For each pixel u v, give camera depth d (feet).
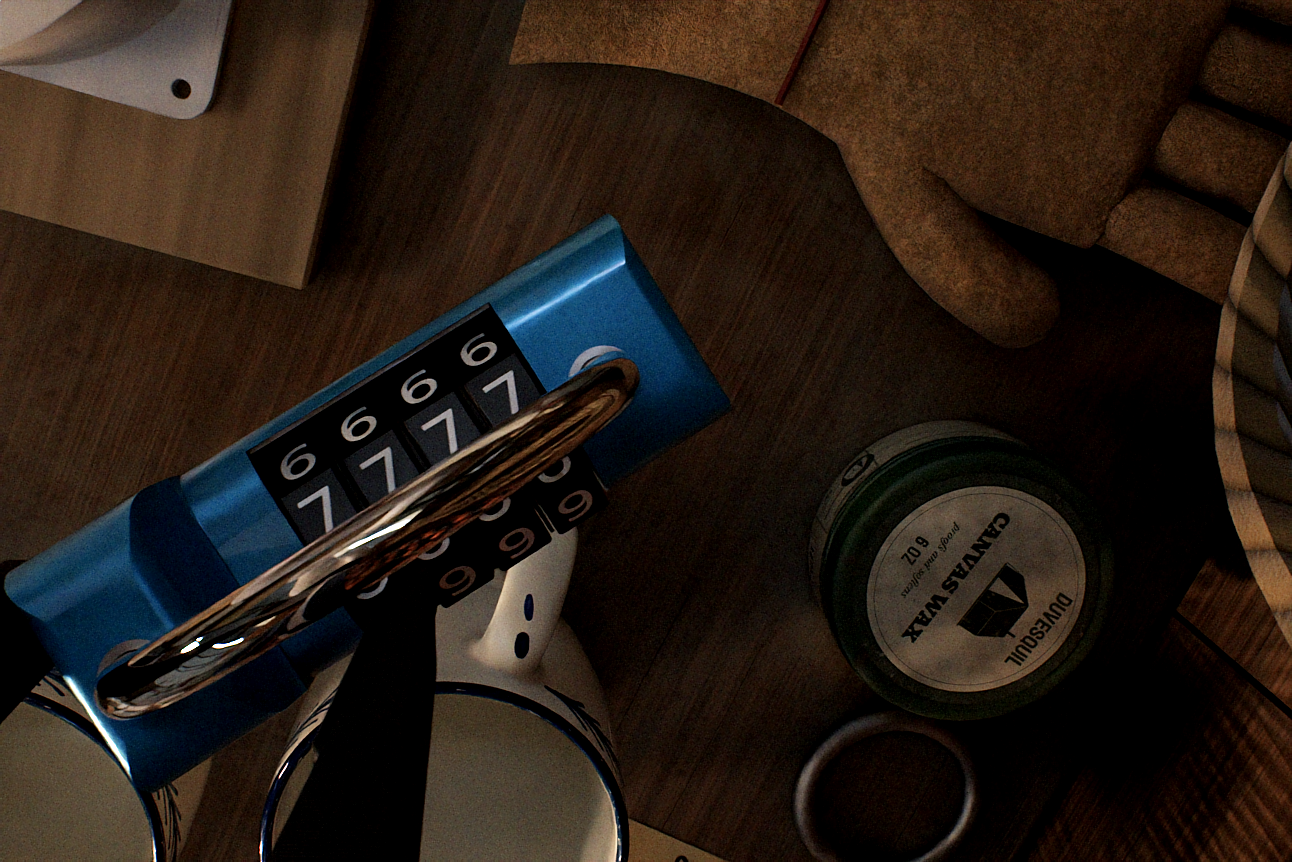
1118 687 1.432
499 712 1.352
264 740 1.376
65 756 1.304
